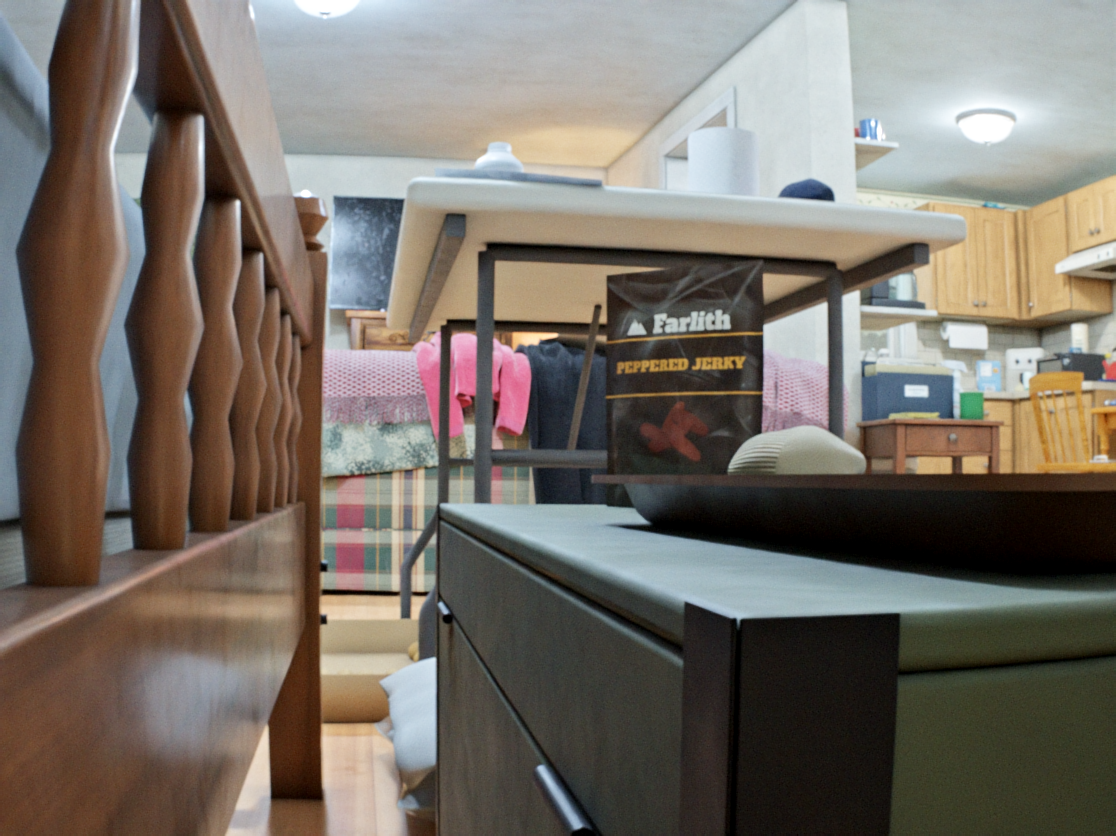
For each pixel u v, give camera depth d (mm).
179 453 412
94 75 270
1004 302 6960
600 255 1623
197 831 402
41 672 206
